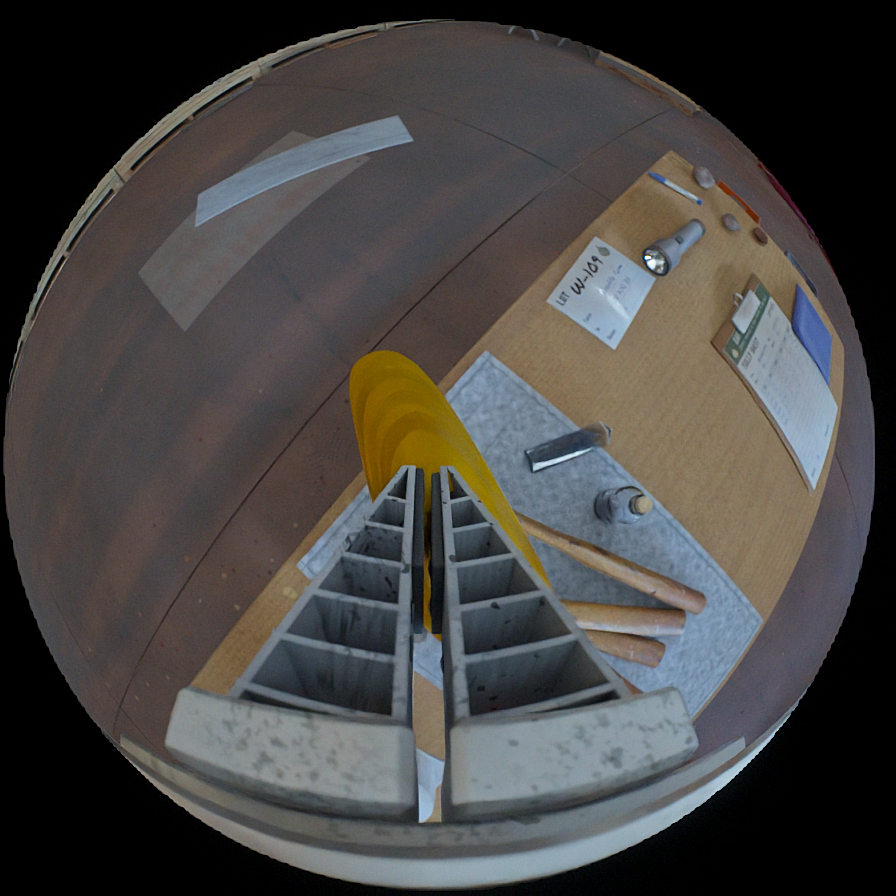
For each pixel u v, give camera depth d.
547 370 0.467
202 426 1.413
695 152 1.568
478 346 0.474
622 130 1.579
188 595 1.329
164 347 1.471
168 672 1.284
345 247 1.489
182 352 1.461
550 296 0.477
